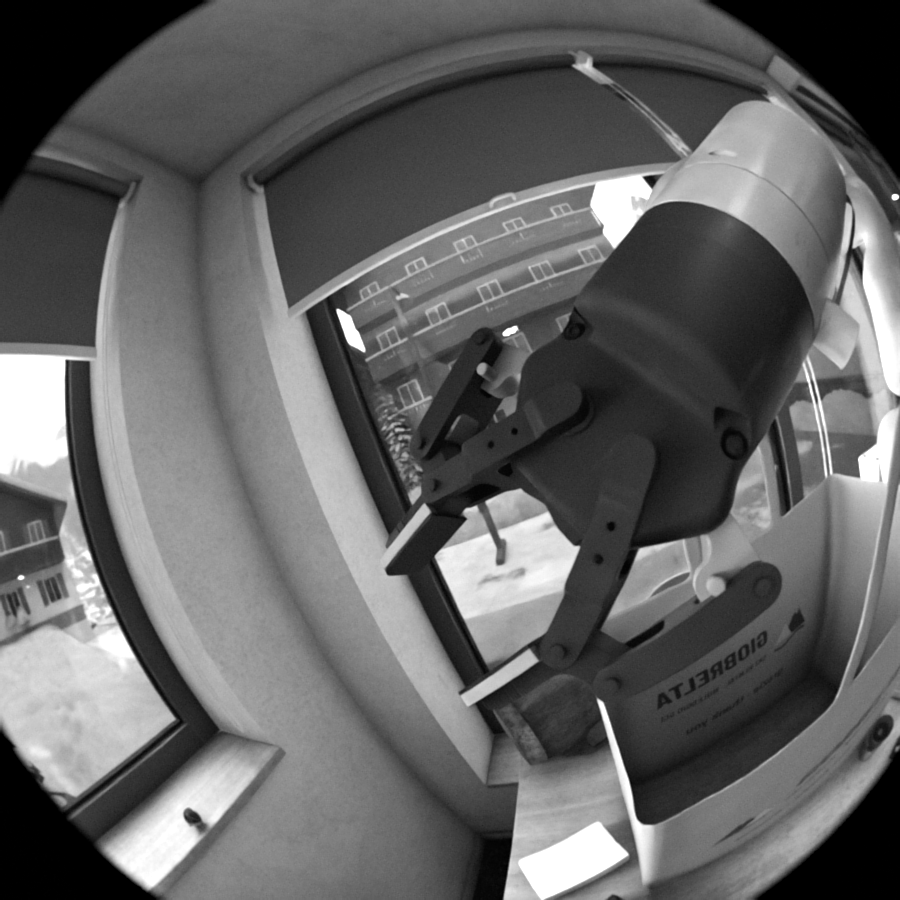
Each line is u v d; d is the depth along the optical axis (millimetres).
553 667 82
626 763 225
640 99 380
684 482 73
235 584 492
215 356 591
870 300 111
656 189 128
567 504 92
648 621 211
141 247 386
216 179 556
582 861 135
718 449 68
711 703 207
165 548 378
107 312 337
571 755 306
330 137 543
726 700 205
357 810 410
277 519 595
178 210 493
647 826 54
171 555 385
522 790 294
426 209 538
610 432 88
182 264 525
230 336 577
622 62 334
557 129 455
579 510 89
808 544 183
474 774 598
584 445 92
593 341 95
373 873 286
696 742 212
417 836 469
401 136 522
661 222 62
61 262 197
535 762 305
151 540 365
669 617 78
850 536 149
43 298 175
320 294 589
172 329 491
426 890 316
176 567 386
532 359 109
